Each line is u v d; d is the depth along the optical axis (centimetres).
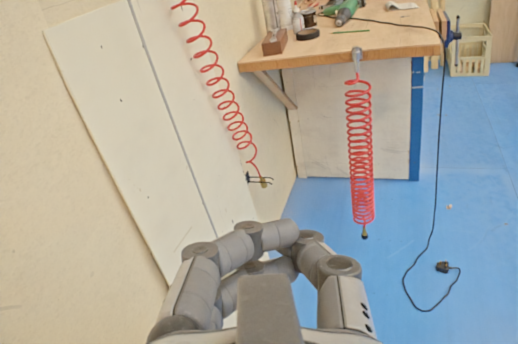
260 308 8.3
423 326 127.8
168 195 95.8
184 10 104.1
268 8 149.5
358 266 16.6
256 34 158.2
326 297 14.8
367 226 176.1
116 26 79.4
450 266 146.7
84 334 72.9
